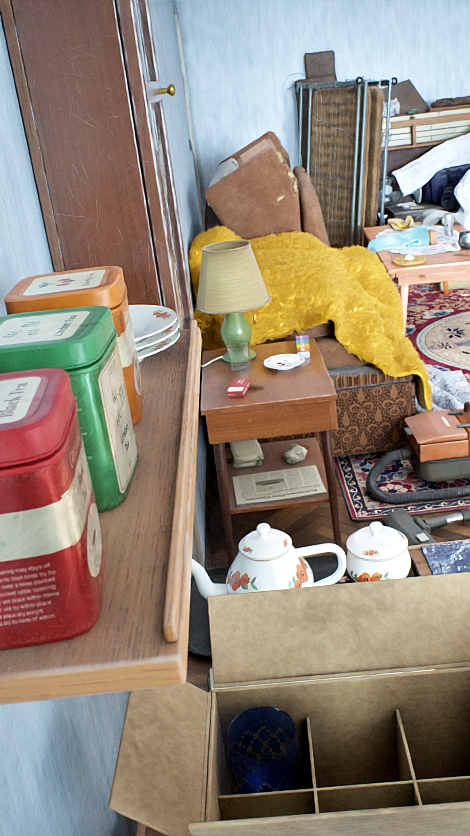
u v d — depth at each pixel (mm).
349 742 784
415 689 757
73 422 393
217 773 710
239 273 2618
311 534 2787
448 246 4409
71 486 372
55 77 840
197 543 2480
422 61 6502
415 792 679
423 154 6260
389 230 5037
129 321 638
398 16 6368
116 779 610
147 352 739
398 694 760
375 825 541
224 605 787
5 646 382
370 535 1189
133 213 897
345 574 1257
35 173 877
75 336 471
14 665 372
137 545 459
